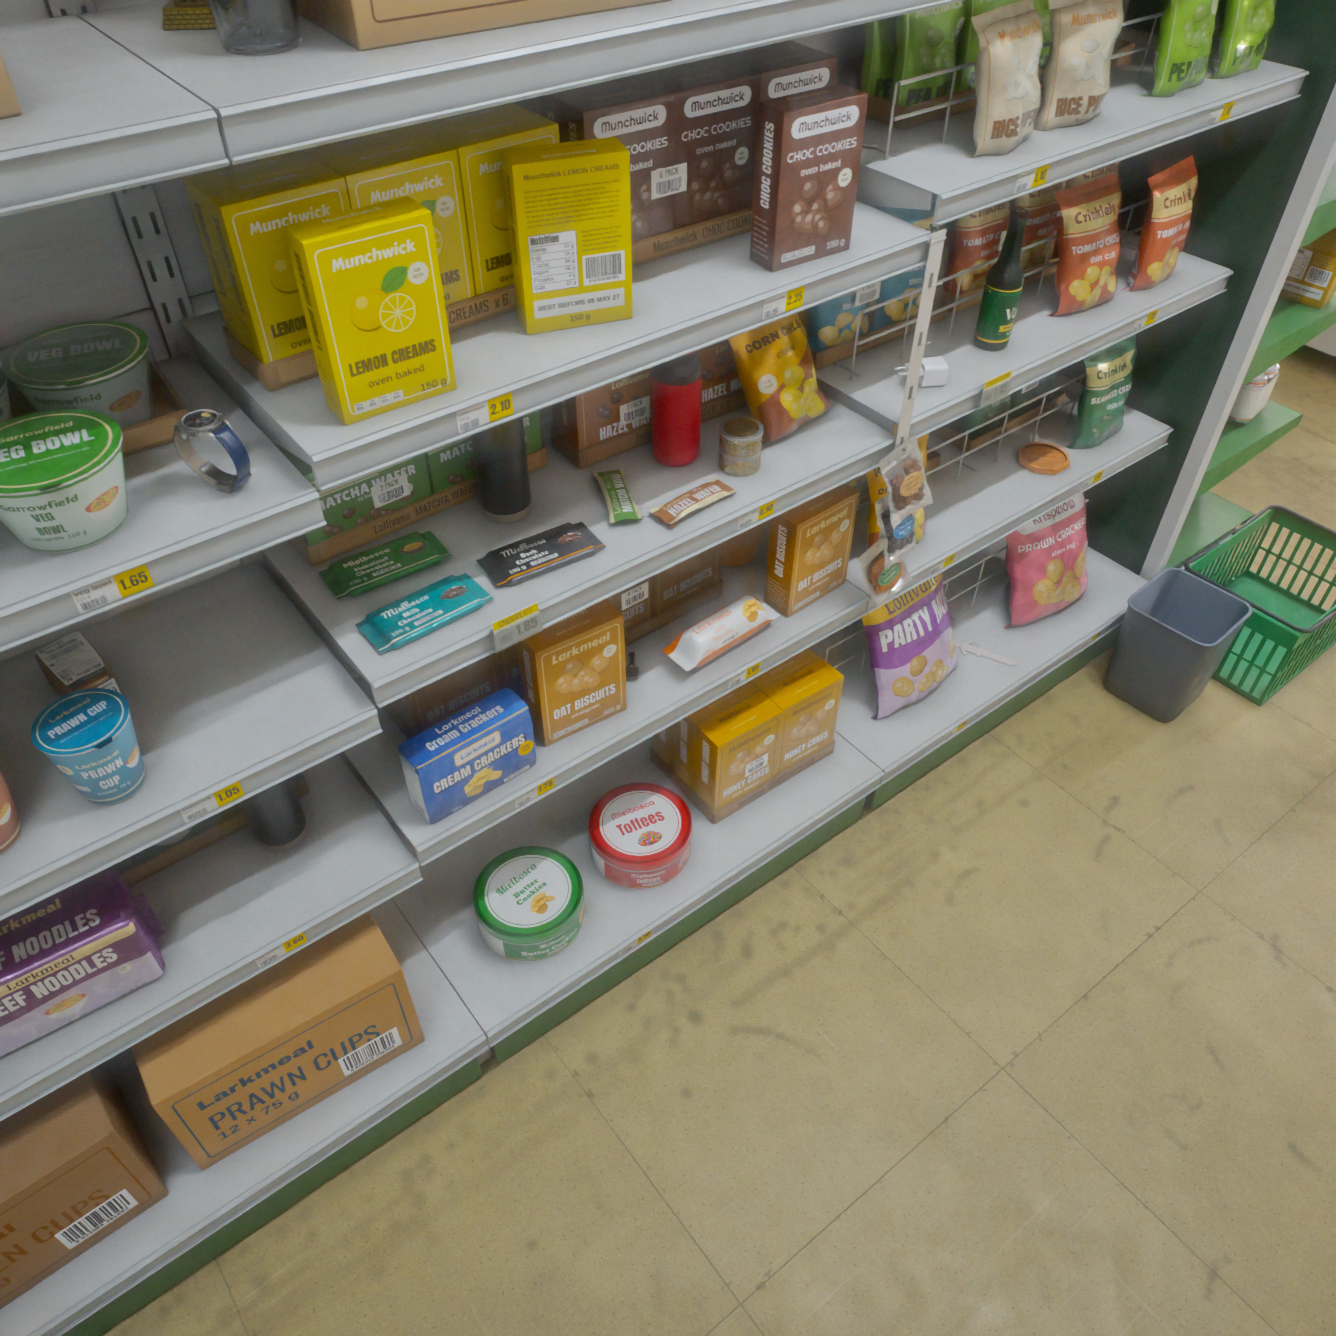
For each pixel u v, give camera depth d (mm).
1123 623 2392
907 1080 1841
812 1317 1581
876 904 2097
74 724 1152
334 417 1118
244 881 1515
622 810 1951
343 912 1501
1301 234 1981
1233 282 2104
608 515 1535
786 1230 1668
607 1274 1623
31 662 1374
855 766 2128
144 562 1015
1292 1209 1689
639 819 1936
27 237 1141
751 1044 1888
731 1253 1644
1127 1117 1794
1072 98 1591
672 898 1906
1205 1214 1684
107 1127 1390
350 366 1071
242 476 1071
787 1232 1666
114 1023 1360
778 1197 1703
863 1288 1609
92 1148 1379
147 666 1369
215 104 849
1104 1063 1862
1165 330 2259
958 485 2166
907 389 1616
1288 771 2341
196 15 1004
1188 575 2421
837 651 2370
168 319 1290
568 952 1828
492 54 951
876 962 2005
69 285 1191
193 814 1231
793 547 1768
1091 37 1546
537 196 1147
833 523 1804
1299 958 2010
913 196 1476
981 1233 1664
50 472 965
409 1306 1593
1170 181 1901
